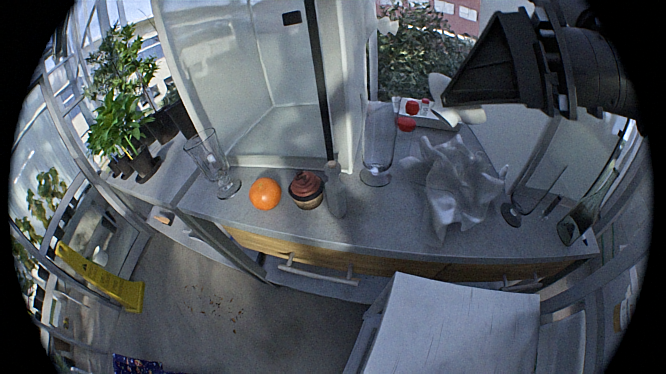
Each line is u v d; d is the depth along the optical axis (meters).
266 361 0.703
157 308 0.845
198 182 0.437
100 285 0.495
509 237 0.238
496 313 0.173
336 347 0.751
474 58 0.084
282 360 0.710
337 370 0.665
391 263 0.315
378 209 0.320
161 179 0.494
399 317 0.210
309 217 0.324
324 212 0.328
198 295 0.953
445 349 0.165
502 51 0.063
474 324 0.175
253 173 0.425
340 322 0.840
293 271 0.351
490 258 0.226
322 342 0.774
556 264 0.200
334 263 0.376
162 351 0.625
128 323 0.684
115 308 0.679
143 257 1.152
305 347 0.759
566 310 0.390
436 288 0.227
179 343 0.702
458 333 0.174
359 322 0.829
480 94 0.098
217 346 0.736
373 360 0.176
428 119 0.464
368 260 0.324
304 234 0.302
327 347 0.754
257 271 0.756
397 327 0.201
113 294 0.593
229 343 0.758
